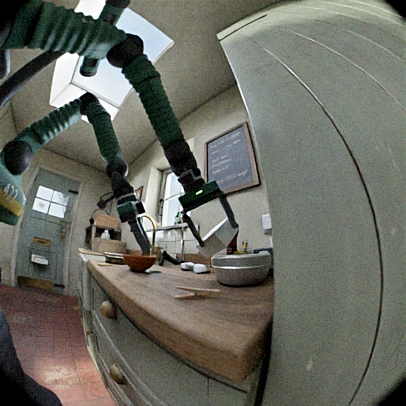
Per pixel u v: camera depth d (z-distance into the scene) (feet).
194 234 1.255
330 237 0.287
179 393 0.301
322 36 0.361
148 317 0.447
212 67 3.102
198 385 0.268
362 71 0.238
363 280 0.193
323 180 0.334
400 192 0.168
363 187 0.250
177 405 0.264
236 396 0.186
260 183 2.310
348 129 0.295
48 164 5.259
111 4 0.444
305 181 0.370
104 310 0.793
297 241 0.343
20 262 3.147
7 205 0.371
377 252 0.189
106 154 1.195
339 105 0.319
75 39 0.286
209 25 1.933
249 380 0.203
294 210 0.373
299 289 0.295
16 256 3.045
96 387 0.797
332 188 0.312
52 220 5.147
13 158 0.570
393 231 0.169
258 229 2.118
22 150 0.646
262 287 0.822
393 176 0.187
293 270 0.325
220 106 3.685
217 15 1.669
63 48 0.288
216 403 0.195
